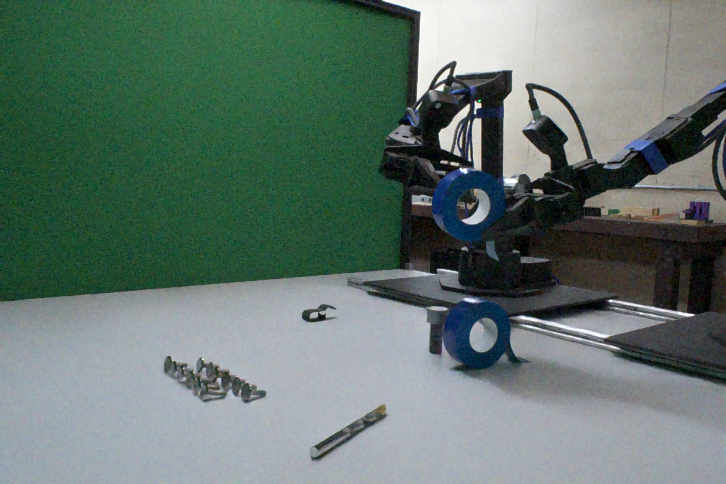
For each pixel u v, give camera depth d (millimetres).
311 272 1573
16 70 1114
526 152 4502
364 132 1637
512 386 766
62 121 1170
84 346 867
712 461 573
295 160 1509
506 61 4607
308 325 1043
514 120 4572
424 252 5317
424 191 857
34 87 1135
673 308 3222
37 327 960
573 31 4186
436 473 528
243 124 1411
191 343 903
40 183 1157
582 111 4156
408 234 1752
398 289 1272
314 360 843
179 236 1341
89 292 1233
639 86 3859
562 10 4243
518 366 852
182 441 572
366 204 1666
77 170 1196
